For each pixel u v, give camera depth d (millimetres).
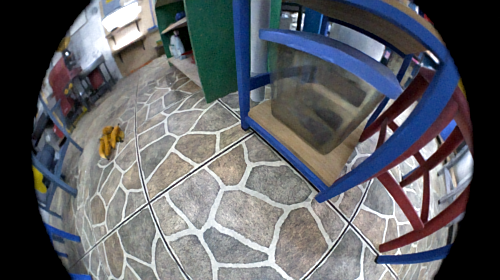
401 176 344
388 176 169
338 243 253
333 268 213
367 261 197
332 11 160
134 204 301
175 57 831
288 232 286
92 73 586
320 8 172
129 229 249
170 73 870
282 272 225
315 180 293
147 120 525
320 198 306
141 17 746
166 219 291
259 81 351
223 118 508
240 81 305
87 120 667
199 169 384
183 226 286
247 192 348
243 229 292
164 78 819
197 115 523
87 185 294
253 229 293
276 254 255
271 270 230
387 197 305
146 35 1080
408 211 127
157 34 1209
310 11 343
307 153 317
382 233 236
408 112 737
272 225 298
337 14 171
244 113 395
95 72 629
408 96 163
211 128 478
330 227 283
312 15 356
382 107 316
